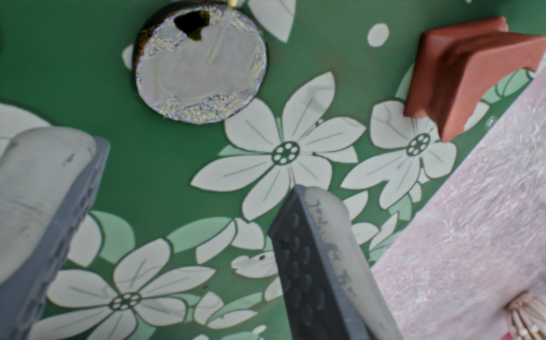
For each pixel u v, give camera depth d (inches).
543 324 22.17
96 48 4.33
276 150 6.63
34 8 3.85
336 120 6.86
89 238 5.88
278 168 6.93
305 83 6.02
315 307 2.17
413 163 8.93
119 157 5.27
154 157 5.53
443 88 6.39
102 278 6.52
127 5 4.21
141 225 6.23
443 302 17.45
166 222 6.46
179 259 7.18
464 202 11.77
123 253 6.41
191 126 5.51
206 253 7.44
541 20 7.84
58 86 4.39
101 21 4.19
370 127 7.42
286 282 2.51
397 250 11.66
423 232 11.73
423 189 9.92
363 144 7.64
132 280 6.92
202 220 6.84
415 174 9.28
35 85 4.28
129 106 4.91
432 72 6.60
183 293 7.87
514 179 12.50
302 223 2.60
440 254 13.56
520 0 7.17
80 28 4.14
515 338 22.94
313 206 2.66
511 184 12.64
